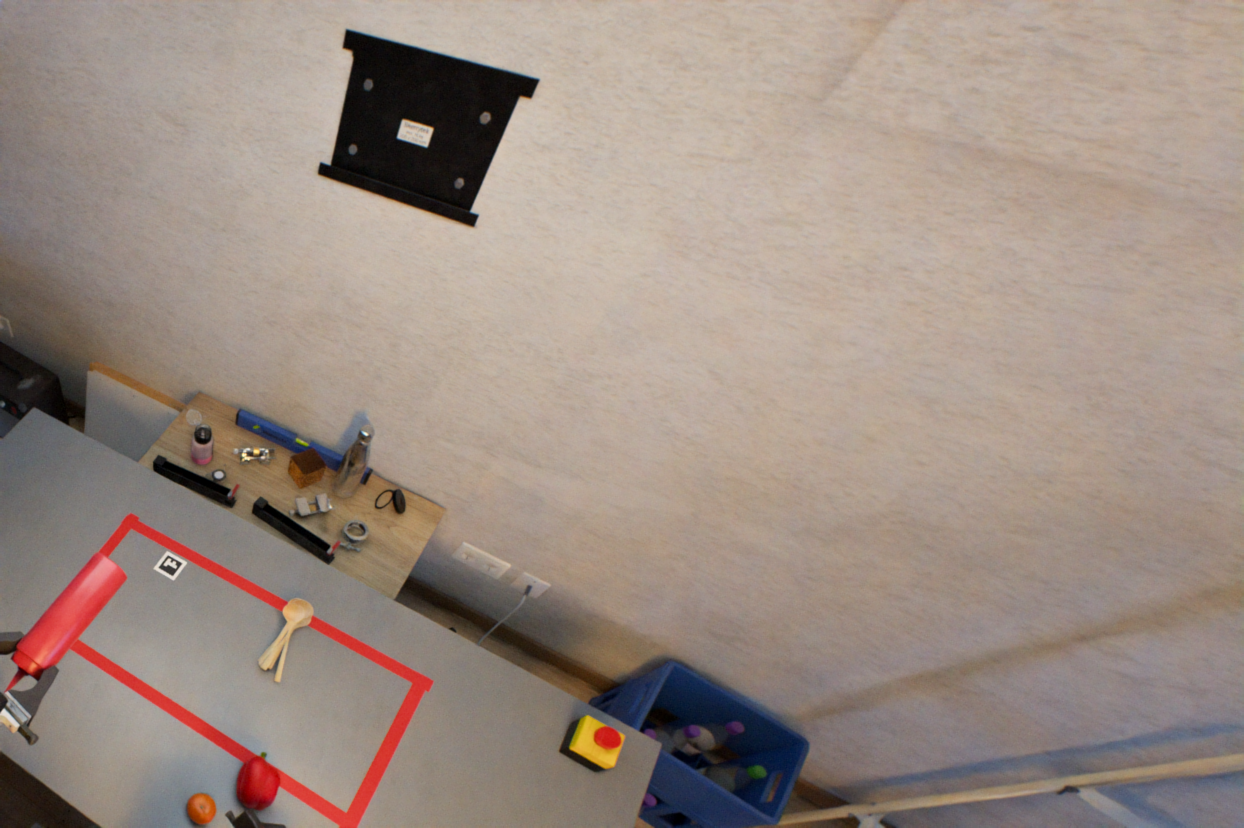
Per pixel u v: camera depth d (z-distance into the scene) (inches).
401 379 59.98
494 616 79.08
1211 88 25.88
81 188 64.93
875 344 38.10
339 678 47.17
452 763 44.04
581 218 41.87
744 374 43.27
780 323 39.99
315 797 43.32
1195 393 32.30
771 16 30.98
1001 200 31.19
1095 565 40.08
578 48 35.78
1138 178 28.48
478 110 40.57
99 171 61.94
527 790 43.04
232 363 71.71
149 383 83.80
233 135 51.32
